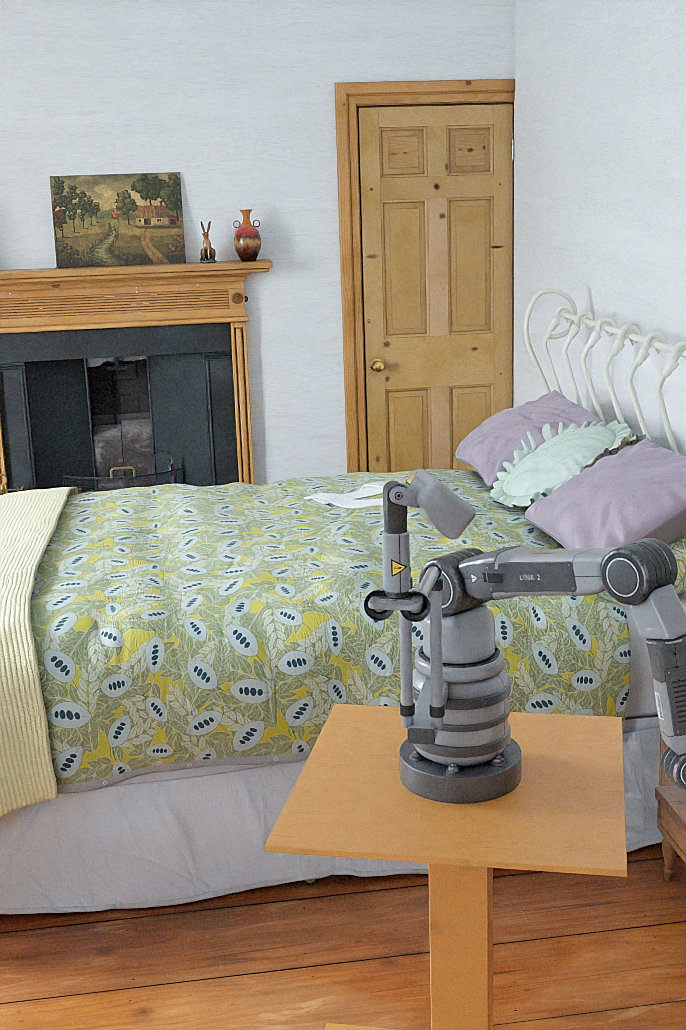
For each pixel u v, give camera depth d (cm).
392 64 525.1
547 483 376.4
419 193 539.9
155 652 301.2
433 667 185.9
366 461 565.2
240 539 360.1
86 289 523.5
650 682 327.7
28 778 297.2
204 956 298.2
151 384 561.2
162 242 524.0
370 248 542.3
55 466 552.1
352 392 554.3
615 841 193.0
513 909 313.2
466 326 557.9
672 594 177.5
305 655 304.5
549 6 482.1
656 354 402.2
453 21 524.7
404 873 326.3
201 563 342.1
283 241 536.0
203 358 542.6
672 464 336.6
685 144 369.8
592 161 447.5
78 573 336.3
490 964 223.2
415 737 188.0
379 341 552.8
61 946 303.9
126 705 300.3
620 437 381.6
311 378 552.2
